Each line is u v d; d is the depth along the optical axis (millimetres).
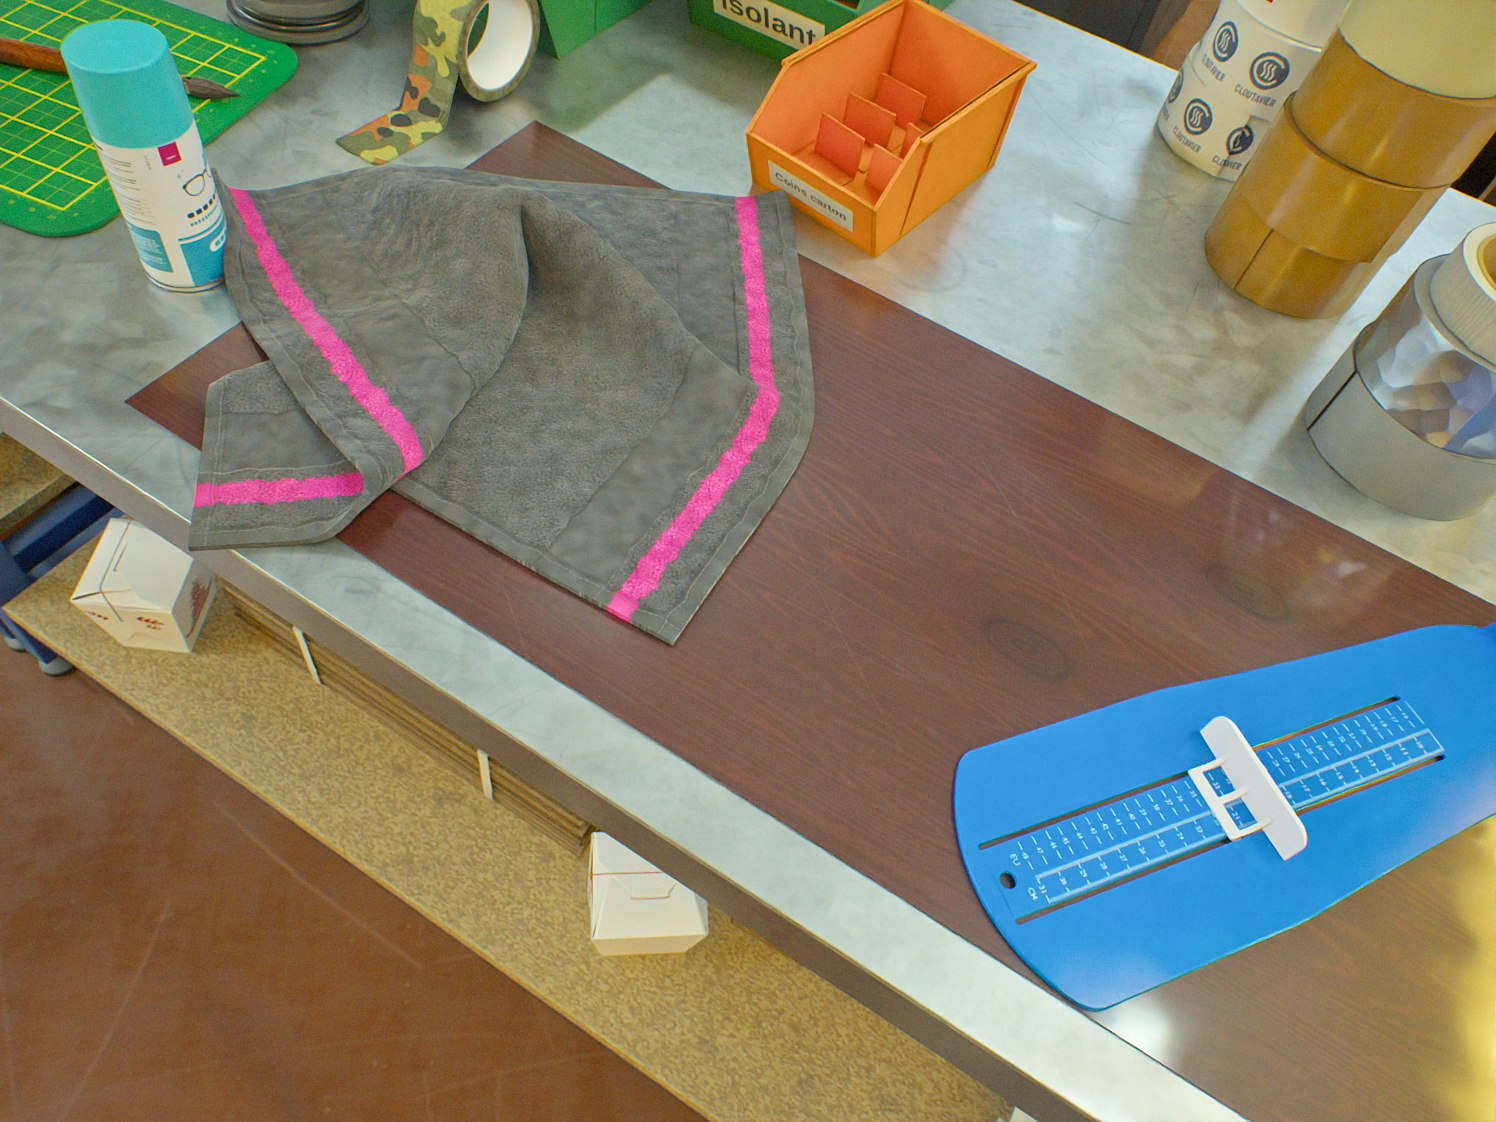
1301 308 673
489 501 501
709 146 698
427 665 453
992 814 444
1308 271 652
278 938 1193
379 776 1142
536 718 446
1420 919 447
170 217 522
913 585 512
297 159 633
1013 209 705
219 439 499
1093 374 620
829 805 440
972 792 449
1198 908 433
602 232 625
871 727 464
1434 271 557
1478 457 553
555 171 658
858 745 458
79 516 1314
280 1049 1130
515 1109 1128
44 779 1258
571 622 473
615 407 546
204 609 1211
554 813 1064
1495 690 520
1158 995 413
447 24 638
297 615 485
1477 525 592
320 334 532
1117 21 2344
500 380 546
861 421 570
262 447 499
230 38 689
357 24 713
